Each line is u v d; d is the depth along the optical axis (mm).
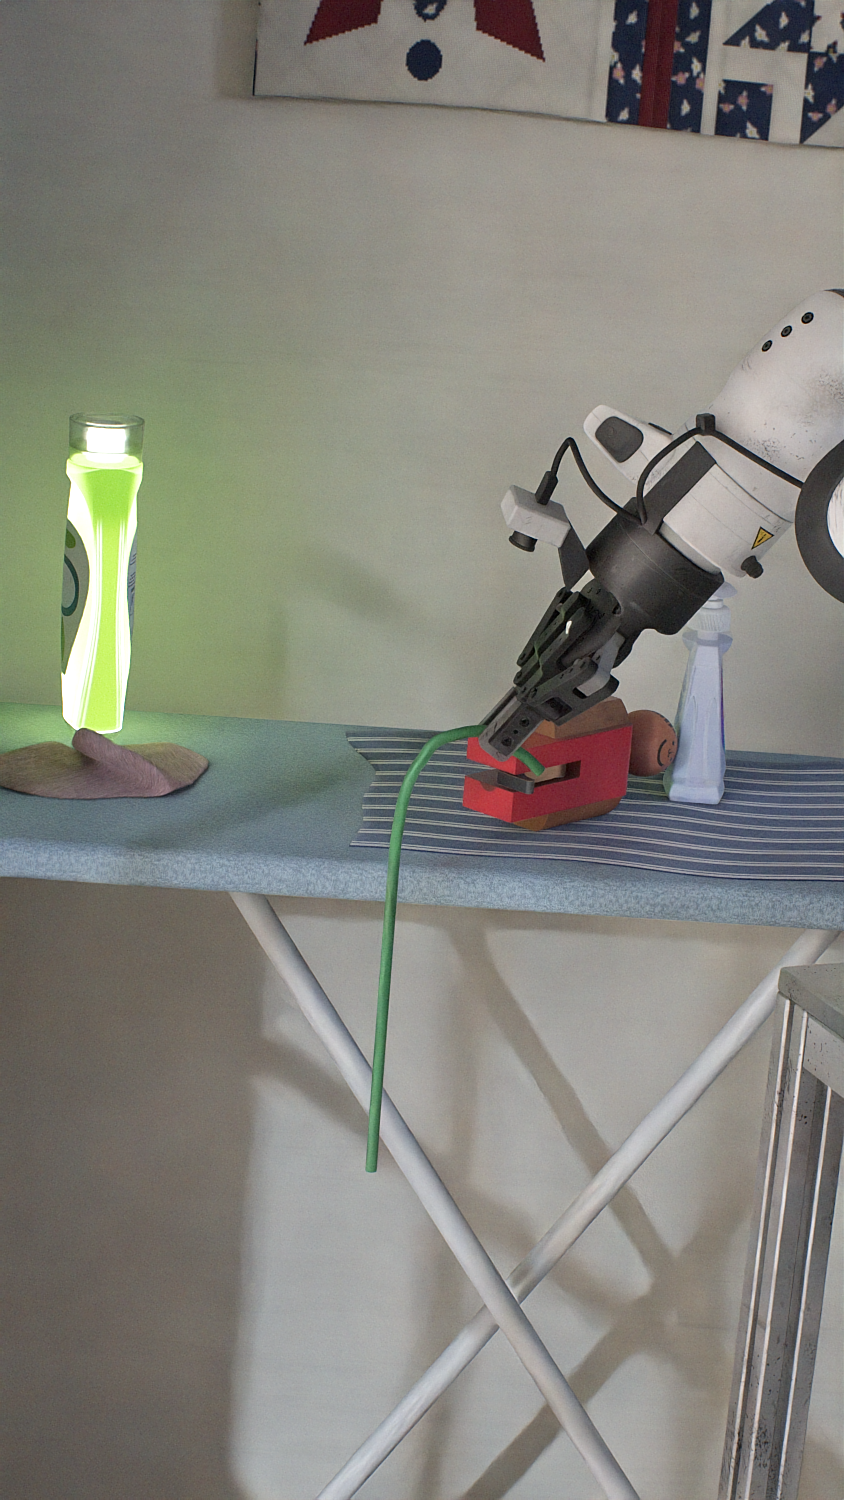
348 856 2618
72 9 2849
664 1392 3186
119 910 3056
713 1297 3161
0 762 2737
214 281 2911
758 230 2905
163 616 2987
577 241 2906
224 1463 3200
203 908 3056
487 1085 3103
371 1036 3090
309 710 3010
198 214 2896
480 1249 2844
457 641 2996
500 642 2996
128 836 2625
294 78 2849
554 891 2611
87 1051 3090
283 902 3056
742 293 2919
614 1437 3197
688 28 2843
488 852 2647
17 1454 3195
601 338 2928
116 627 2810
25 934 3061
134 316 2918
